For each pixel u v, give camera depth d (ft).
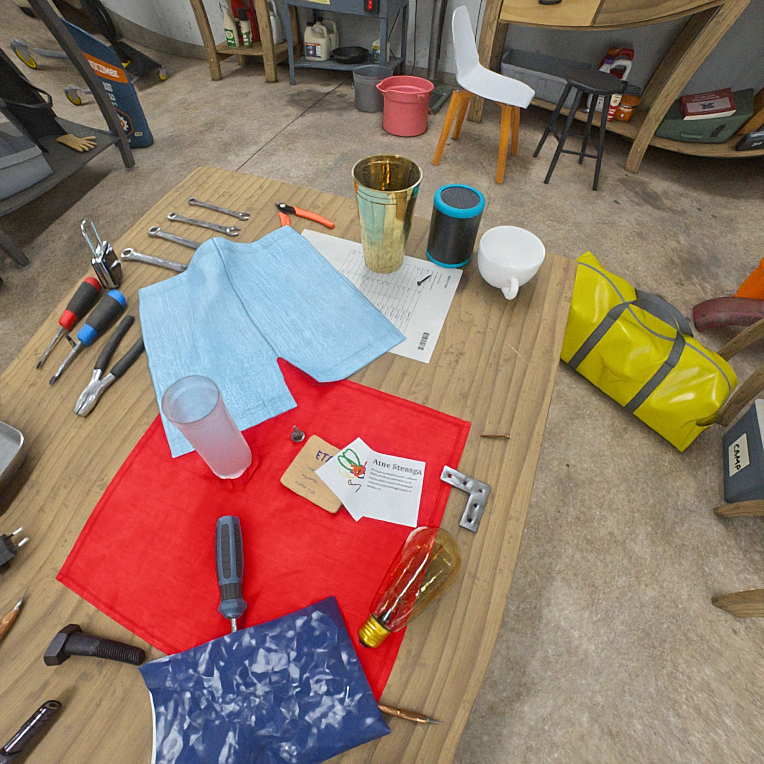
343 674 1.314
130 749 1.209
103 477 1.694
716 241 7.327
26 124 7.019
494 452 1.798
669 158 9.057
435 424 1.858
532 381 1.996
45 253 6.649
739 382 5.513
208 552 1.555
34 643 1.347
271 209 2.637
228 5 9.415
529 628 3.913
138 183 7.658
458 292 2.295
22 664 1.323
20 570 1.465
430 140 8.509
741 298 5.606
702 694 3.582
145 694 1.273
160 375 1.954
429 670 1.371
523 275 2.112
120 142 7.363
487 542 1.601
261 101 9.533
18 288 6.194
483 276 2.236
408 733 1.252
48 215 7.261
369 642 1.341
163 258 2.387
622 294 4.871
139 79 10.815
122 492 1.662
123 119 7.894
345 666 1.334
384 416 1.873
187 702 1.237
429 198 7.419
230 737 1.163
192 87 10.390
